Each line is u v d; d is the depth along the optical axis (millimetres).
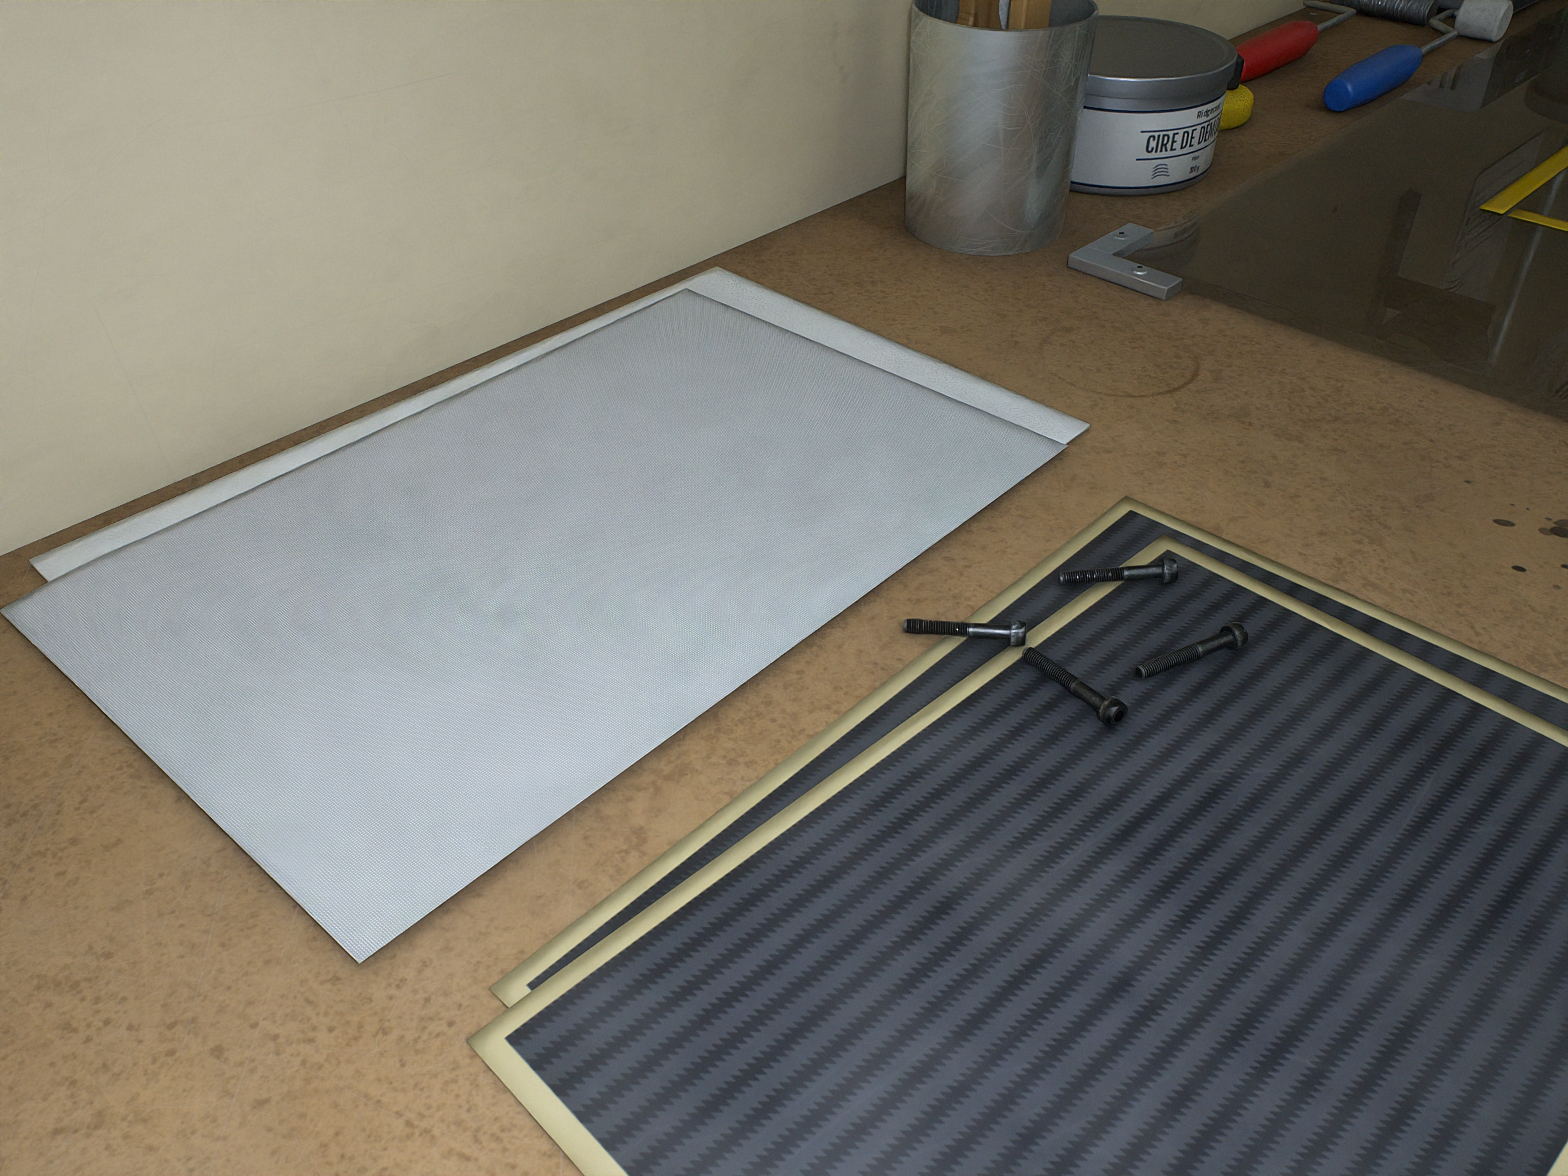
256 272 513
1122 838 368
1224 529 485
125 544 478
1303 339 601
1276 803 378
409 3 511
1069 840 367
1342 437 535
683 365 578
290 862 360
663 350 589
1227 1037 319
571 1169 295
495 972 336
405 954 340
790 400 554
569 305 636
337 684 417
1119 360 587
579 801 377
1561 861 360
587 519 487
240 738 398
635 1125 302
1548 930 342
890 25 714
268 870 358
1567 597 453
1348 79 826
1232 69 718
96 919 350
